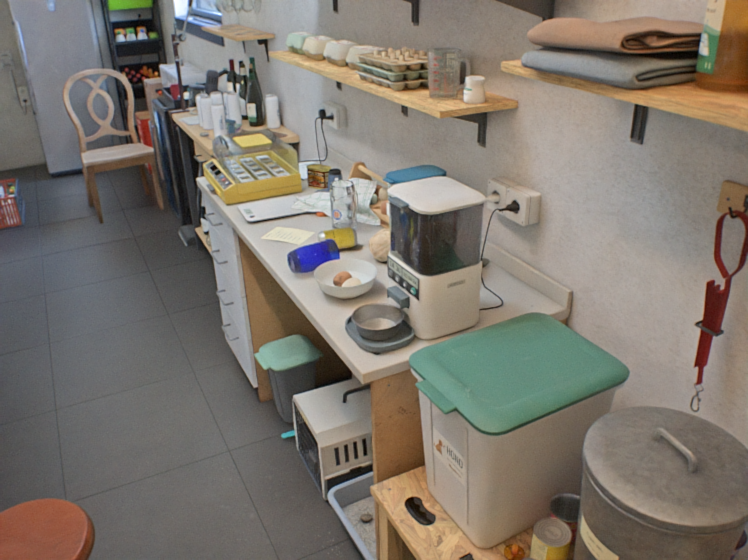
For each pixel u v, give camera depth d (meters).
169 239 4.355
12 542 1.549
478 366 1.328
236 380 2.899
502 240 1.867
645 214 1.370
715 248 1.170
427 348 1.389
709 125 1.180
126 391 2.838
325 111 2.708
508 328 1.455
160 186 4.738
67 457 2.461
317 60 2.332
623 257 1.457
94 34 5.843
